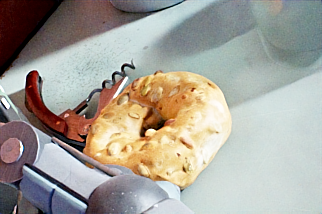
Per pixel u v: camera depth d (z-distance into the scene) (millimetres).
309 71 312
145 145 275
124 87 357
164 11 429
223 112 288
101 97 352
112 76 374
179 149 269
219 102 290
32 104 375
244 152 284
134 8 439
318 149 266
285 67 323
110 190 138
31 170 149
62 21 488
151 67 377
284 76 317
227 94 325
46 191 146
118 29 436
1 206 306
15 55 484
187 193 278
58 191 144
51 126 346
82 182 146
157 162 267
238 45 358
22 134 156
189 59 367
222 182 275
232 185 271
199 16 404
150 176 267
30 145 153
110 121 310
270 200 254
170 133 274
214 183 276
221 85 333
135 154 274
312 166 260
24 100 410
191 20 403
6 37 469
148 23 424
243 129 297
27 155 152
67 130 341
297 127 283
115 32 434
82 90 389
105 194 137
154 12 434
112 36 431
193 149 274
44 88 412
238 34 367
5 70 461
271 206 251
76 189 144
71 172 149
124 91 323
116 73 371
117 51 410
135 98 317
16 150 154
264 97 310
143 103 316
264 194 259
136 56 395
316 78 305
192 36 387
